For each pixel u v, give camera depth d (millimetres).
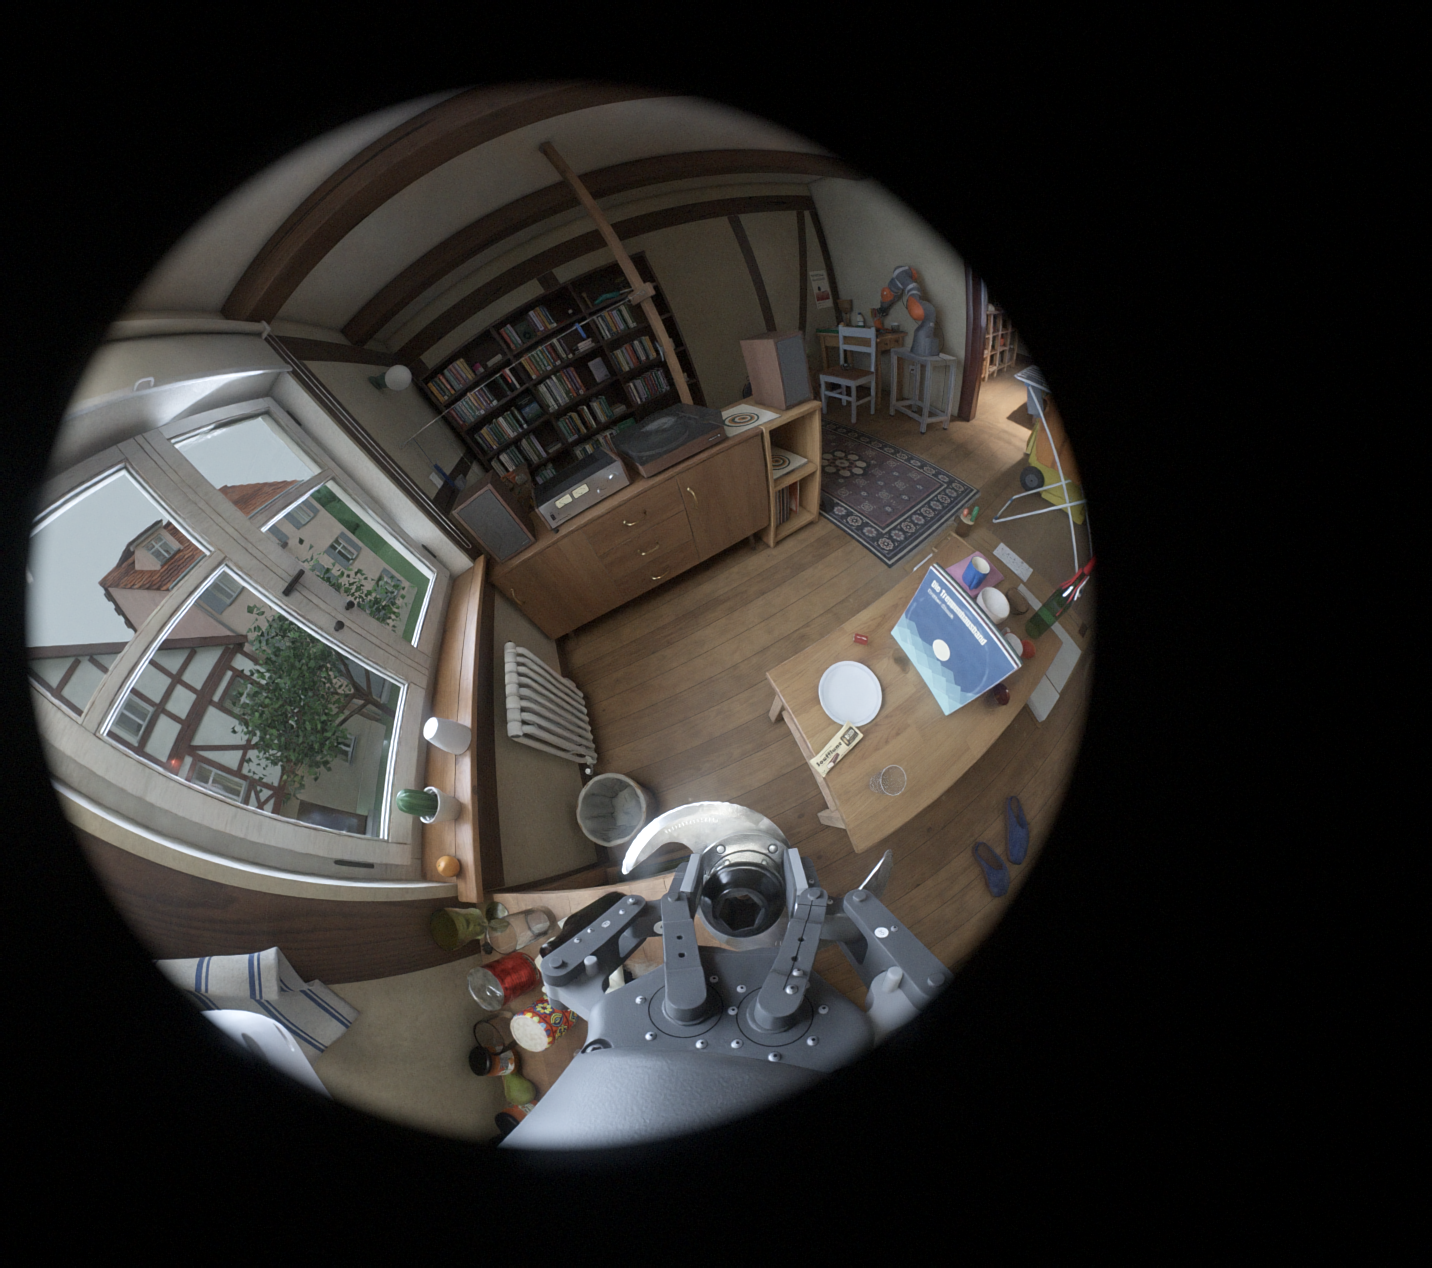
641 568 1395
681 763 1092
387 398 1148
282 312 446
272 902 150
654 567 1403
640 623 1663
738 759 968
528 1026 162
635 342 1531
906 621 456
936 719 339
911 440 1035
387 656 717
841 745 483
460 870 443
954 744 272
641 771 1164
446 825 532
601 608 1553
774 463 1209
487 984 227
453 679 840
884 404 1332
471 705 730
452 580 1293
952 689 301
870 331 850
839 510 1243
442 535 1138
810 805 696
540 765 959
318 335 697
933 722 343
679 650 1424
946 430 805
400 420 1195
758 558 1444
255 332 346
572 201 582
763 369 836
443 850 492
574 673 1708
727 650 1273
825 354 1508
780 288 1176
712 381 1956
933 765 295
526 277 1246
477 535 1187
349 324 868
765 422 919
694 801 964
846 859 492
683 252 1083
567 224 932
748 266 1083
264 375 440
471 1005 226
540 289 1333
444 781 616
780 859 99
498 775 747
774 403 926
